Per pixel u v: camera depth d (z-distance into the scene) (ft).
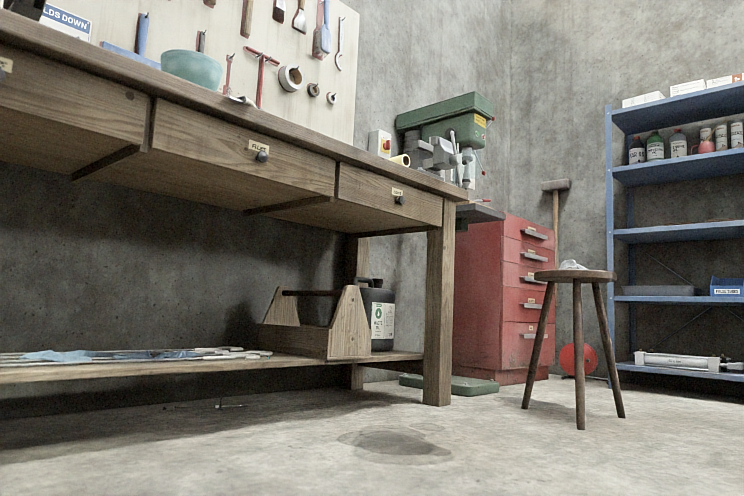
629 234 9.299
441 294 6.649
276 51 7.284
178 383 6.028
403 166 5.958
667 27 10.462
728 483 3.805
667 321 9.817
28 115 3.444
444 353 6.614
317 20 7.911
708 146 8.685
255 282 6.901
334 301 7.972
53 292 5.110
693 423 6.160
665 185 10.130
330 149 5.095
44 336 5.033
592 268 10.915
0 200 4.821
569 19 11.975
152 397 5.792
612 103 11.047
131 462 3.653
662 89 10.384
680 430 5.701
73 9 5.319
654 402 7.735
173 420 5.047
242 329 6.713
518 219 9.327
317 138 4.969
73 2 5.322
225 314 6.538
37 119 3.513
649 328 10.017
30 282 4.968
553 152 11.848
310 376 7.535
